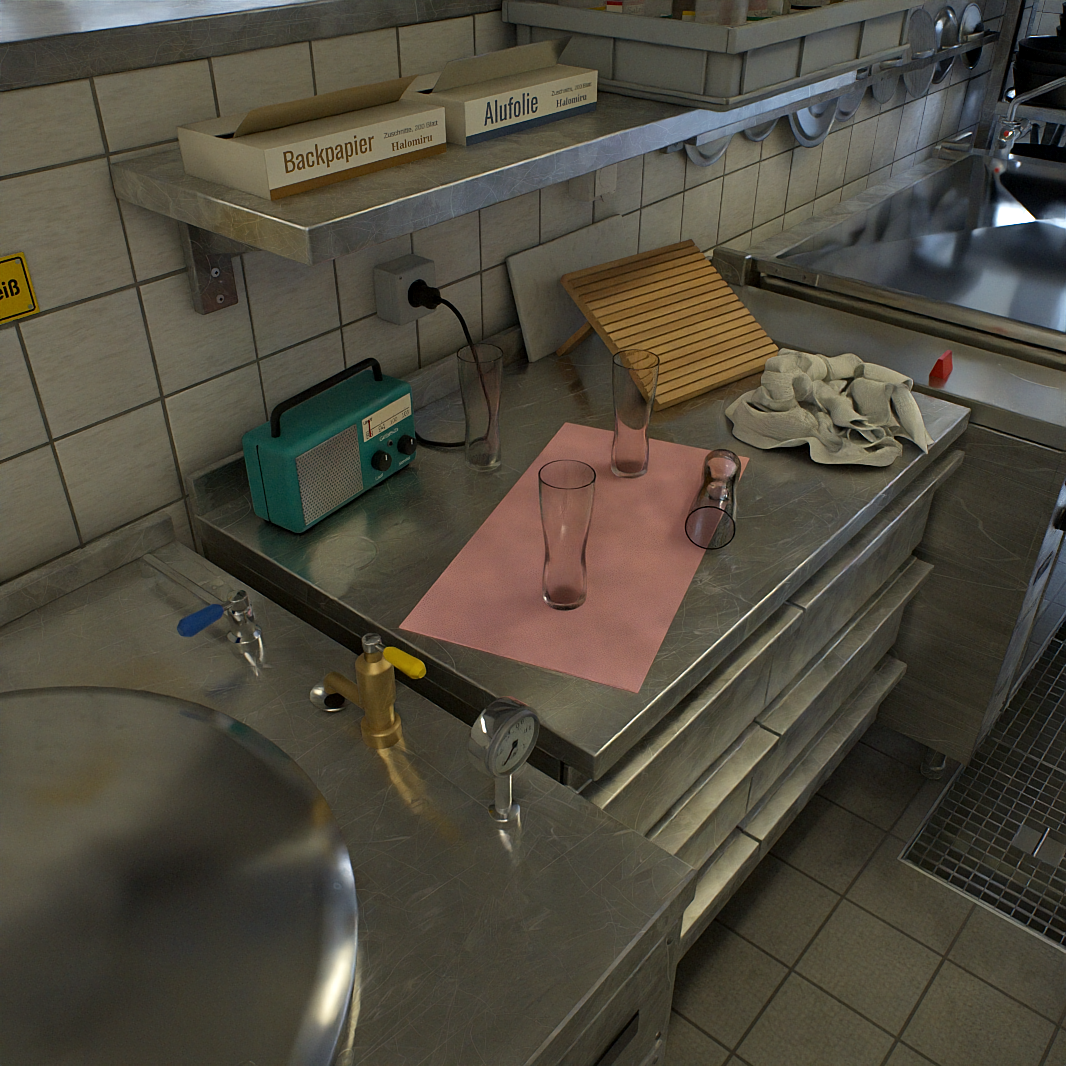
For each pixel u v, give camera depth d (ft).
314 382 5.057
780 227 8.222
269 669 3.830
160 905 2.792
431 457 5.118
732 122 4.950
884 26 5.438
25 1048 2.452
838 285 6.708
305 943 2.768
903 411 5.251
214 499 4.693
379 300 5.146
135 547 4.362
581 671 3.818
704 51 4.481
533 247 5.909
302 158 3.521
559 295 6.091
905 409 5.246
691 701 4.065
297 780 3.266
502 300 5.922
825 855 6.769
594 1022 2.909
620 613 4.100
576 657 3.882
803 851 6.794
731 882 5.263
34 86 3.579
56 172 3.739
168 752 3.307
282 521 4.506
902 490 5.365
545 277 5.988
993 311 6.215
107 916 2.749
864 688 6.382
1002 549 5.902
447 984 2.794
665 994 3.358
